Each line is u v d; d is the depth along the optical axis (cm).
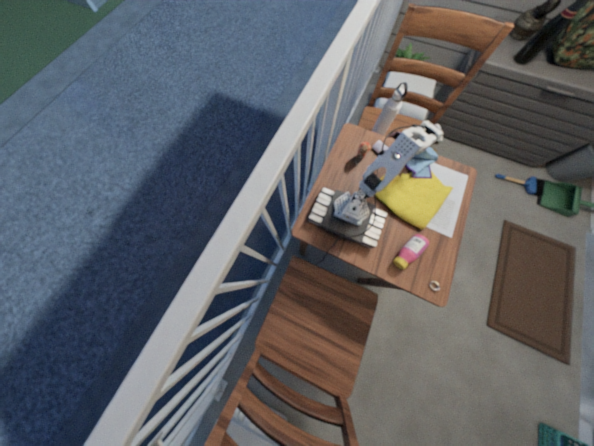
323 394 105.3
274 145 42.6
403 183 65.1
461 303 117.1
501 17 115.5
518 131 126.6
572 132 114.7
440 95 153.5
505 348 109.4
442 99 144.3
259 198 38.8
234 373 109.4
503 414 100.5
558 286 117.5
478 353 109.0
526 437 97.5
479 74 110.9
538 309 114.4
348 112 134.8
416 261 58.2
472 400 102.7
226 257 35.3
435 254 58.7
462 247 127.3
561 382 104.0
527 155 136.9
